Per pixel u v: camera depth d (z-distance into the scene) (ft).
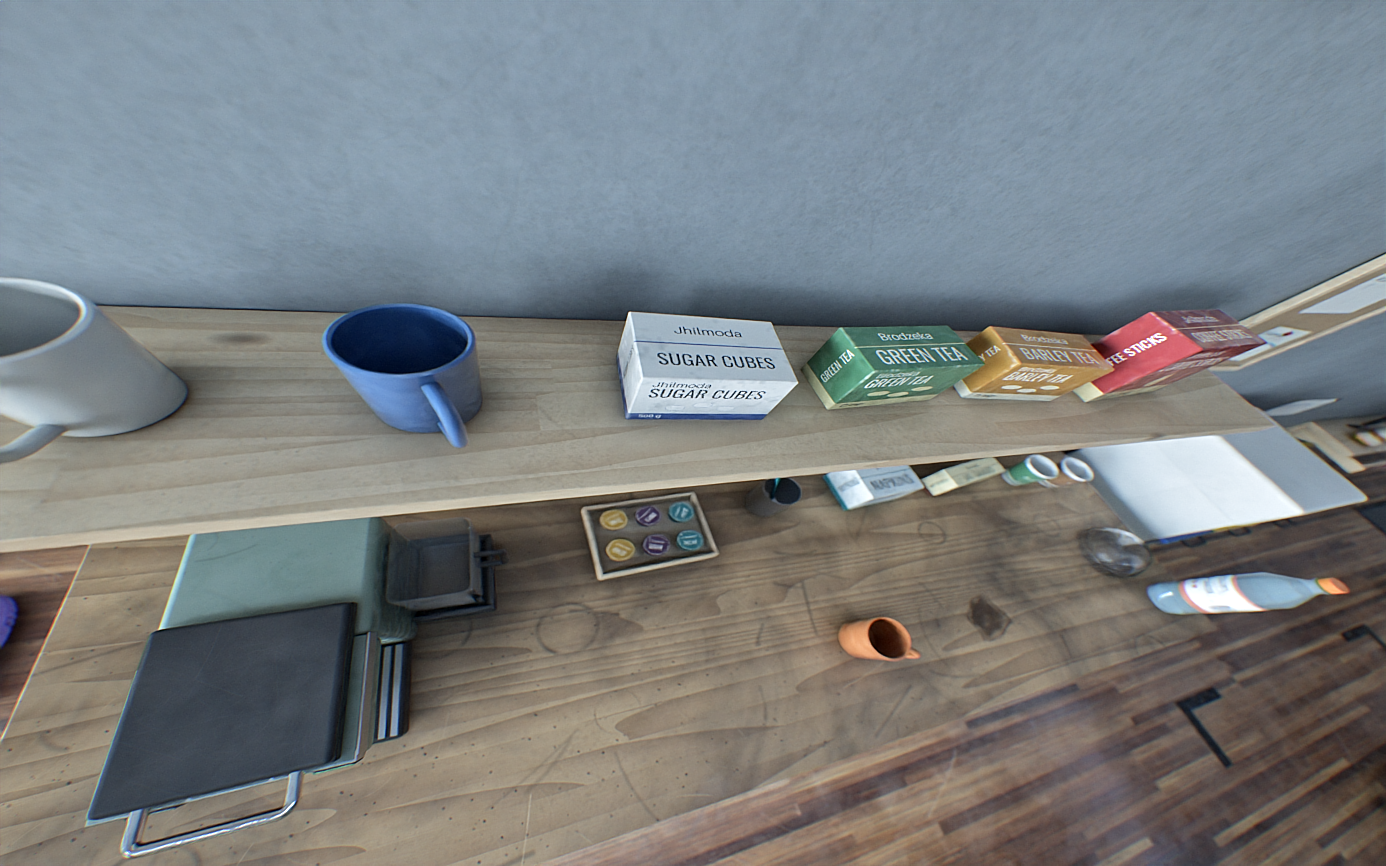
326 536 1.579
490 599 2.092
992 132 1.078
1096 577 3.257
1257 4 0.916
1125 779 5.195
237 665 1.262
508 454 1.079
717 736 2.111
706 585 2.535
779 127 0.971
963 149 1.108
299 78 0.744
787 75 0.877
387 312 0.930
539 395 1.206
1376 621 7.854
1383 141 1.353
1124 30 0.915
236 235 0.972
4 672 3.603
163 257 0.988
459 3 0.695
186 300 1.100
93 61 0.680
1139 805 5.059
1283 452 3.498
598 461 1.127
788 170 1.072
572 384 1.256
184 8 0.647
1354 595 8.135
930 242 1.400
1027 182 1.245
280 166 0.862
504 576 2.311
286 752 1.182
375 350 0.990
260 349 1.091
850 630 2.443
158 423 0.932
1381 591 8.388
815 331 1.687
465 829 1.731
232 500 0.878
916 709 2.400
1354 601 8.035
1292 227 1.692
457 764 1.838
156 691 1.193
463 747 1.874
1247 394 4.056
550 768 1.899
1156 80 1.031
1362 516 9.792
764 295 1.491
